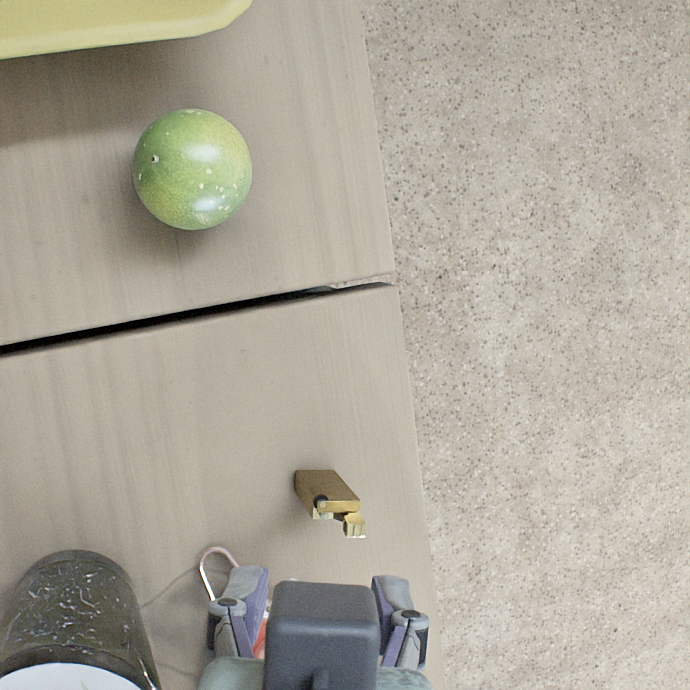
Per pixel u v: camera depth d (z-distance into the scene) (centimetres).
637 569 161.2
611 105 141.2
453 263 137.3
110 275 37.3
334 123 39.2
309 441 41.6
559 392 147.9
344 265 40.6
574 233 143.2
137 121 36.5
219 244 38.6
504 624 153.5
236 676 16.4
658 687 169.6
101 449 38.6
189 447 39.8
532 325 143.9
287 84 38.2
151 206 33.7
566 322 145.8
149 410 38.9
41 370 37.1
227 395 39.9
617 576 159.9
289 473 41.6
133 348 38.2
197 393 39.5
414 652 21.3
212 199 33.3
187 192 32.7
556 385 147.5
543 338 145.0
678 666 170.3
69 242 36.5
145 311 38.1
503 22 132.6
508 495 148.5
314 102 38.7
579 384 148.9
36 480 37.9
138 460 39.2
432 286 136.9
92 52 35.3
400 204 132.8
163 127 32.7
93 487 38.7
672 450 158.4
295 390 40.9
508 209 138.6
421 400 139.9
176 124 32.6
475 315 140.2
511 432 146.3
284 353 40.4
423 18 128.5
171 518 40.2
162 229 37.7
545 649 157.7
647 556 161.4
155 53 36.2
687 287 152.7
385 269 41.2
